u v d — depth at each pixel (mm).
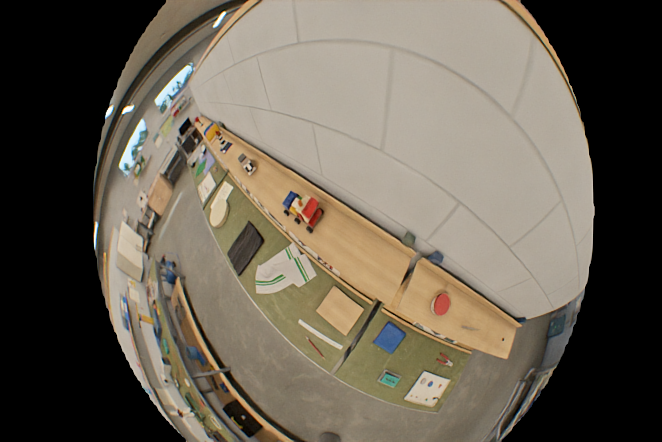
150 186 1818
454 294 476
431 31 109
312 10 156
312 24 186
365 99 285
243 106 598
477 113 152
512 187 161
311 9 154
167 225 2166
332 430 778
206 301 1516
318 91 333
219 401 589
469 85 132
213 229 1102
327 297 865
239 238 1046
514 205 172
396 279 535
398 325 776
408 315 472
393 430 699
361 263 570
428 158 290
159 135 1698
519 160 123
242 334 1385
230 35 242
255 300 861
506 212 199
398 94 234
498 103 108
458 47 100
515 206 171
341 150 453
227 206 1168
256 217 1133
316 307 855
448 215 350
